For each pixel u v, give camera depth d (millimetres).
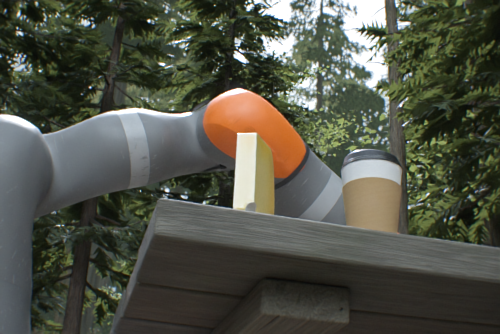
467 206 12500
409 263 689
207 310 847
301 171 1326
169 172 1306
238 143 944
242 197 913
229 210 666
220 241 652
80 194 1252
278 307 708
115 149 1225
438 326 862
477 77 11530
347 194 779
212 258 681
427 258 696
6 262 1077
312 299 720
